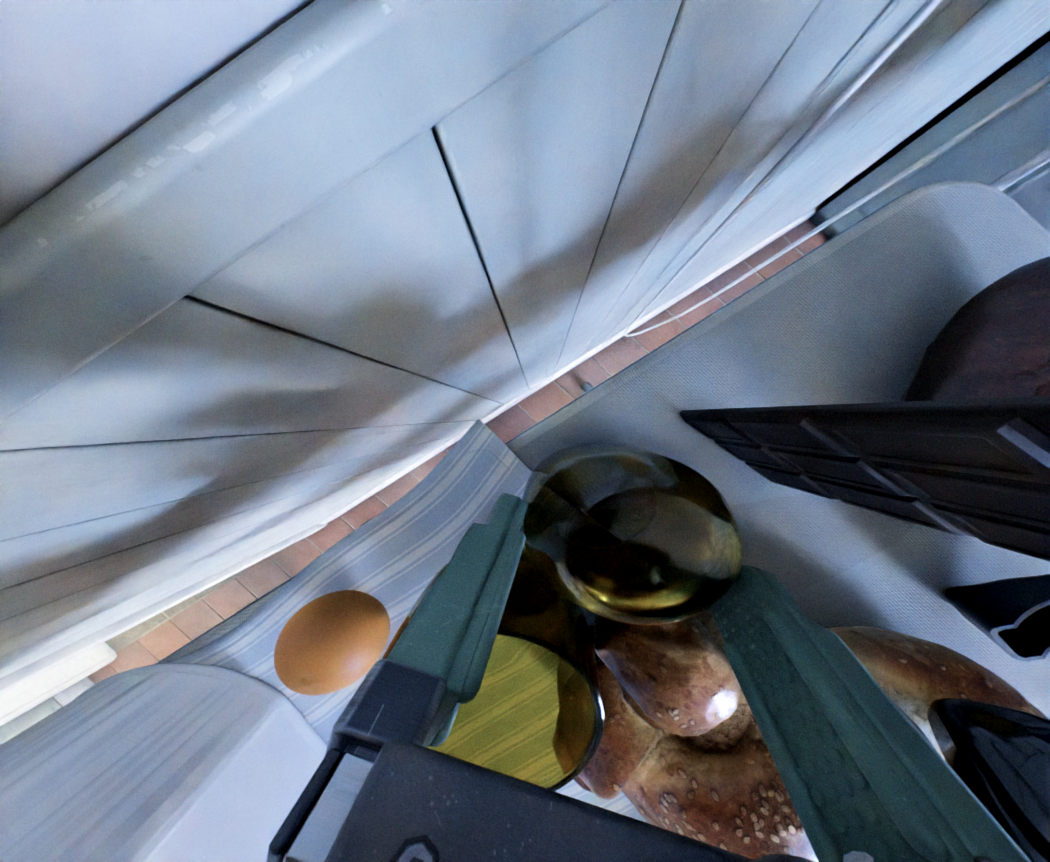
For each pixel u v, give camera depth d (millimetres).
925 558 180
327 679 139
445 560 187
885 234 175
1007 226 173
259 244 88
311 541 1105
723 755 132
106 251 69
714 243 520
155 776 141
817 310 178
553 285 264
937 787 56
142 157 61
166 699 171
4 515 135
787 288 178
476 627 64
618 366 1055
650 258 368
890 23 188
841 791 63
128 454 146
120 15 51
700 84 140
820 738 70
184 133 61
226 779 153
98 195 62
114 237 68
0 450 107
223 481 241
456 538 187
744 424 126
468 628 63
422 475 1086
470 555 81
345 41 61
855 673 76
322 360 167
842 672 76
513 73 89
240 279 99
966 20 255
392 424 384
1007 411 54
